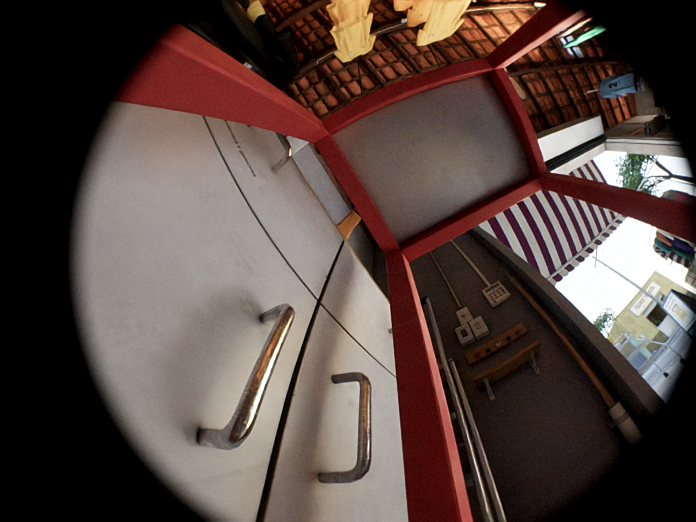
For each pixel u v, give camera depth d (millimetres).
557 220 2237
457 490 50
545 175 278
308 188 326
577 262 2022
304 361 139
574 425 275
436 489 54
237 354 87
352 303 281
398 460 143
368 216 325
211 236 104
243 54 277
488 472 254
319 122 227
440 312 1177
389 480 109
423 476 64
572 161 1666
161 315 50
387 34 1741
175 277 66
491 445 408
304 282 199
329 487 67
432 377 131
